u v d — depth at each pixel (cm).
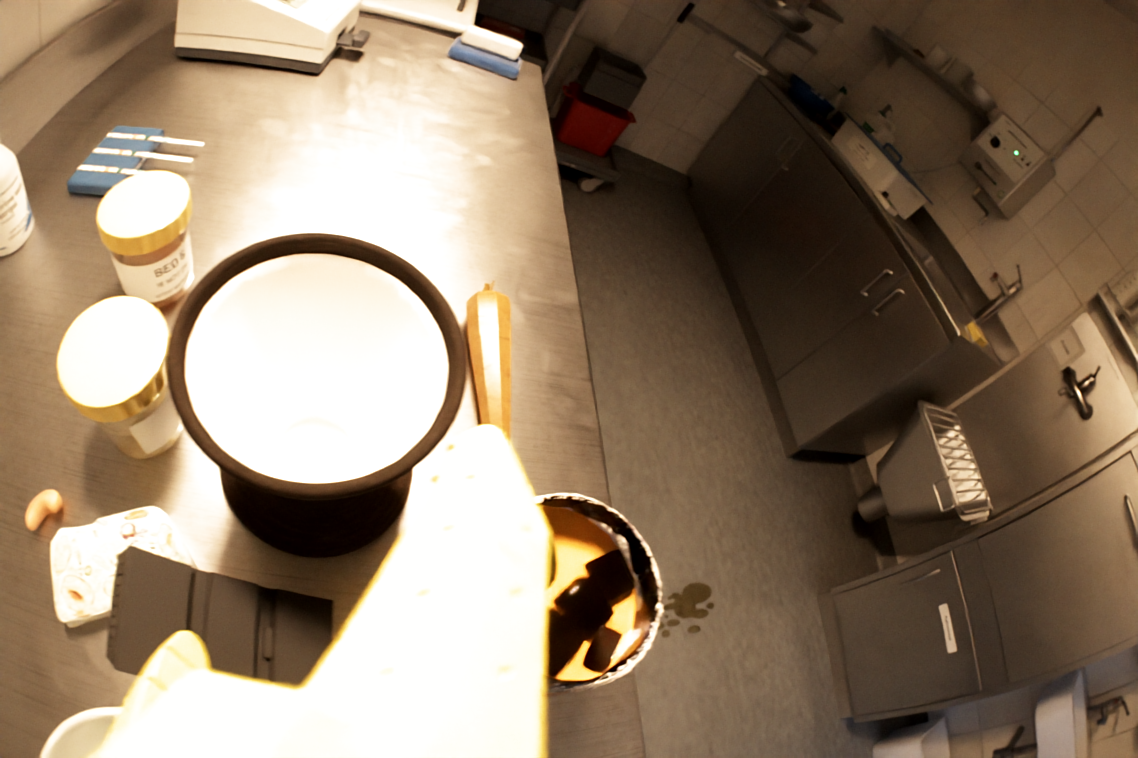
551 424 33.3
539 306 38.9
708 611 133.7
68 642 12.4
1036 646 73.1
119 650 9.3
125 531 16.2
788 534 165.9
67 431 17.3
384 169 39.9
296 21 37.2
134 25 31.1
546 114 59.6
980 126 145.7
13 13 12.0
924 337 130.5
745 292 214.6
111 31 27.3
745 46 197.3
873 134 192.9
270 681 13.8
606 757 22.2
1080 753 59.5
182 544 17.7
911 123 185.4
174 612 11.8
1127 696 56.2
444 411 17.0
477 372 30.9
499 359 31.0
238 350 17.6
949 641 99.9
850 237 162.2
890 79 194.8
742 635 133.6
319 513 21.9
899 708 106.3
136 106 30.1
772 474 179.2
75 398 13.6
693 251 243.3
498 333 31.7
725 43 200.3
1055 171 115.9
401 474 15.1
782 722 120.7
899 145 193.6
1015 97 127.9
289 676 14.3
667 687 114.7
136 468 19.0
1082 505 72.5
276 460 20.6
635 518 141.0
